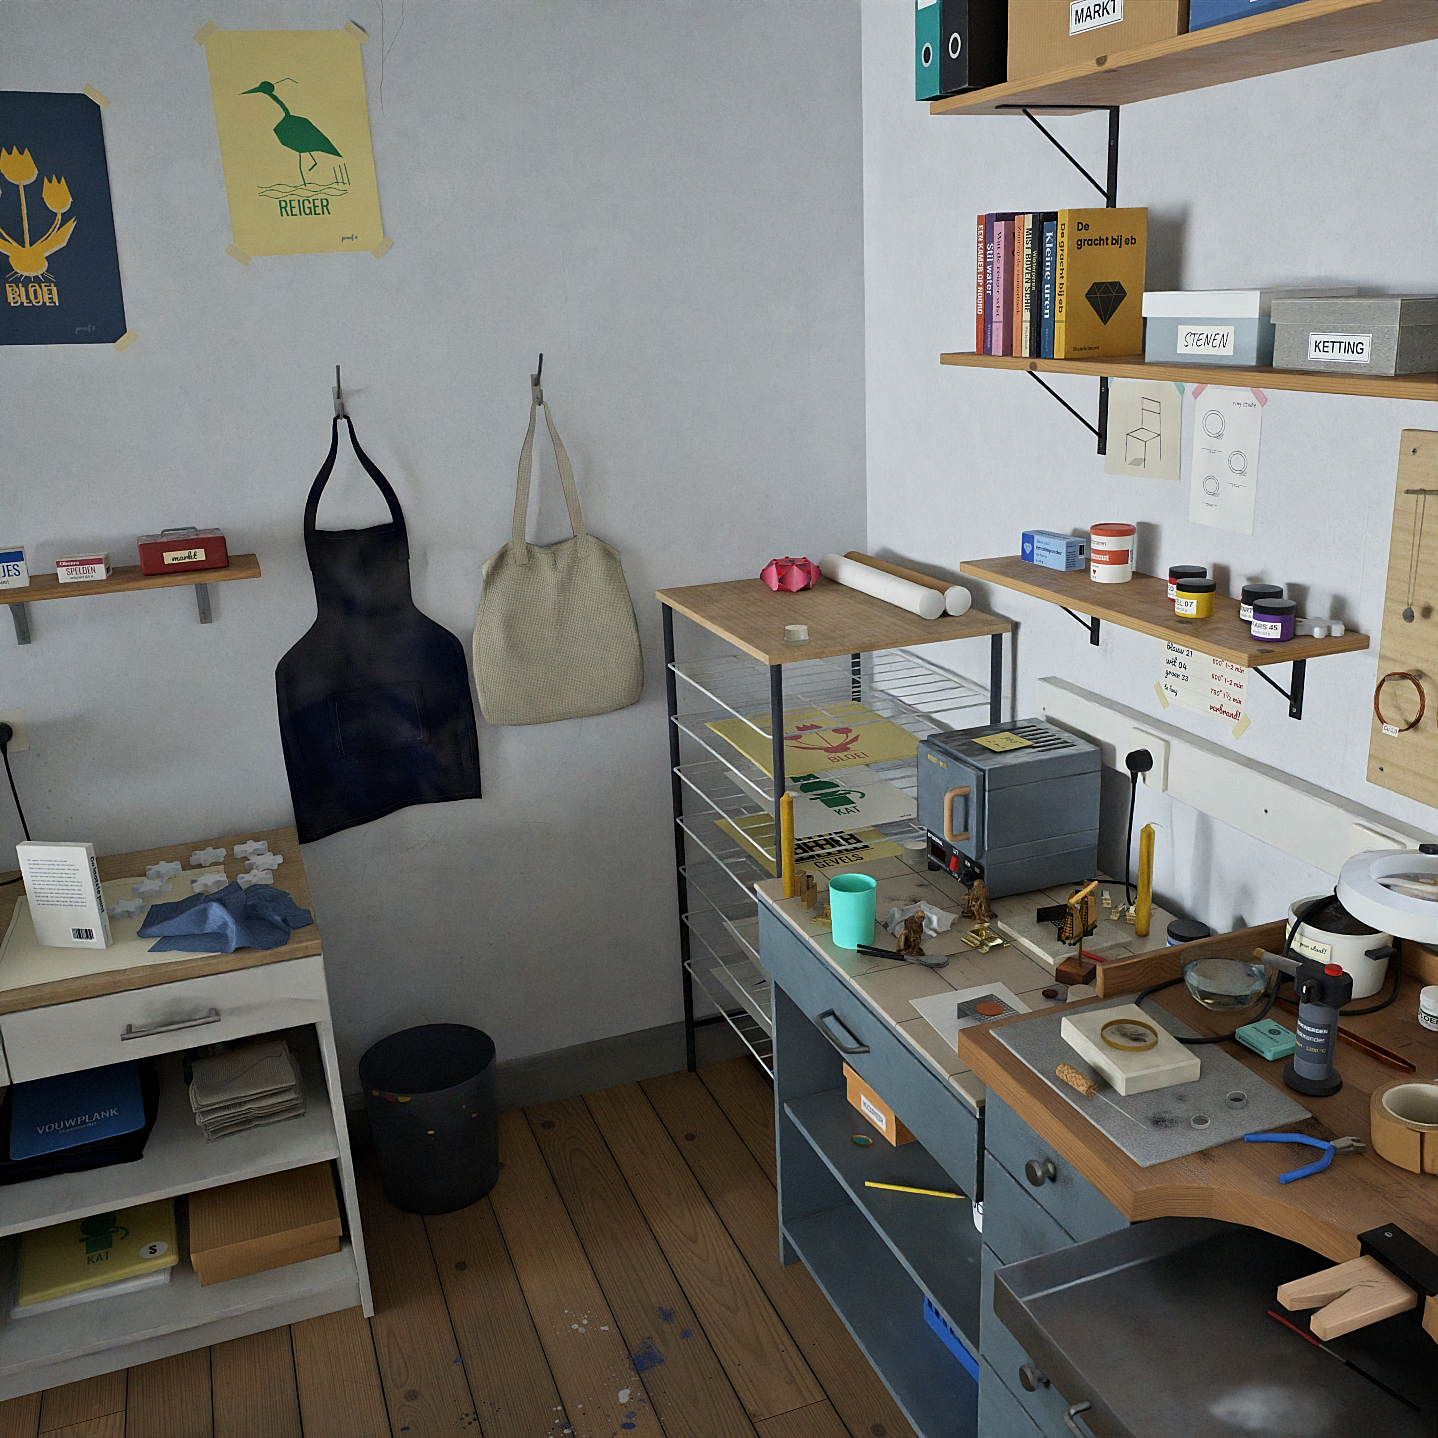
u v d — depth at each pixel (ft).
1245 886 6.943
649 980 10.723
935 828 7.798
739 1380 7.832
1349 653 6.077
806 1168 8.593
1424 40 5.242
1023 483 8.306
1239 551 6.640
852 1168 7.739
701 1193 9.476
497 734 9.754
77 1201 7.710
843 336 9.892
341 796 9.422
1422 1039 5.353
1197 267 6.627
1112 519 7.539
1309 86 5.825
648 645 9.985
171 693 8.893
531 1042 10.498
